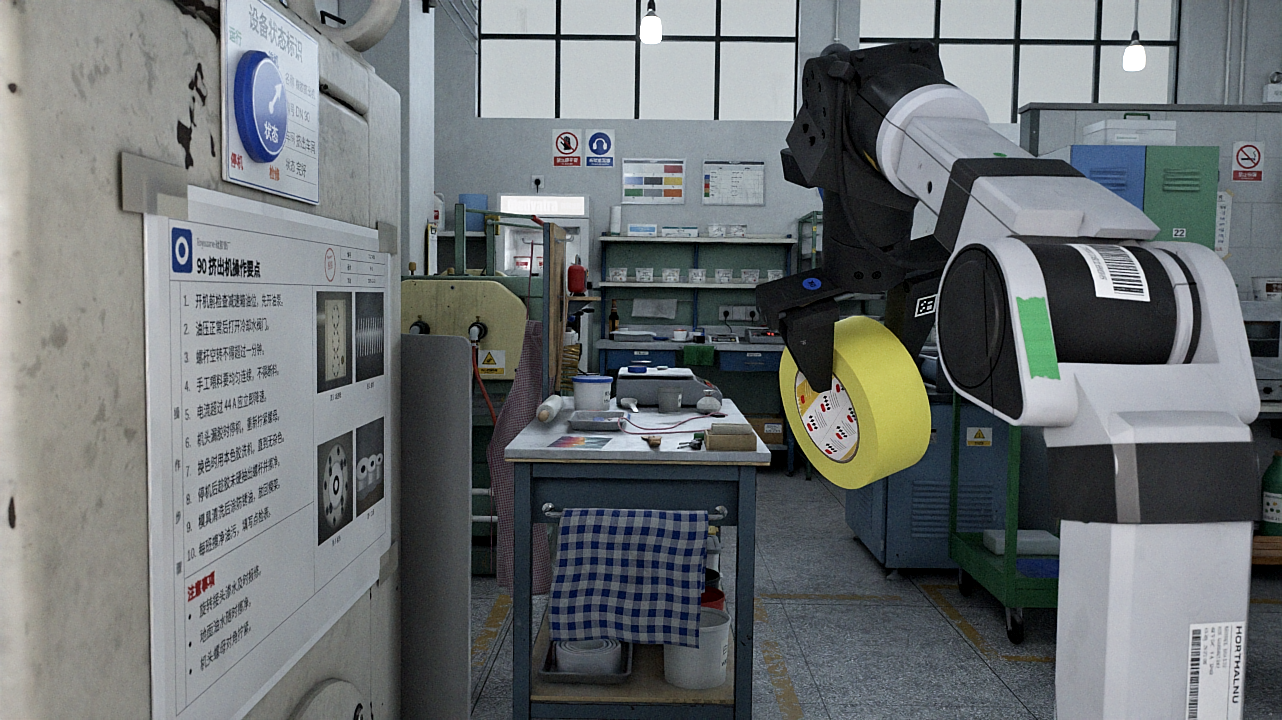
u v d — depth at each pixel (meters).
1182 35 6.901
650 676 2.473
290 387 0.473
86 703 0.308
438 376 0.680
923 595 3.948
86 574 0.307
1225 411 0.350
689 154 6.932
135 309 0.334
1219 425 0.336
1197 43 6.840
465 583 0.673
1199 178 4.082
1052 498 0.368
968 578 3.911
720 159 6.922
